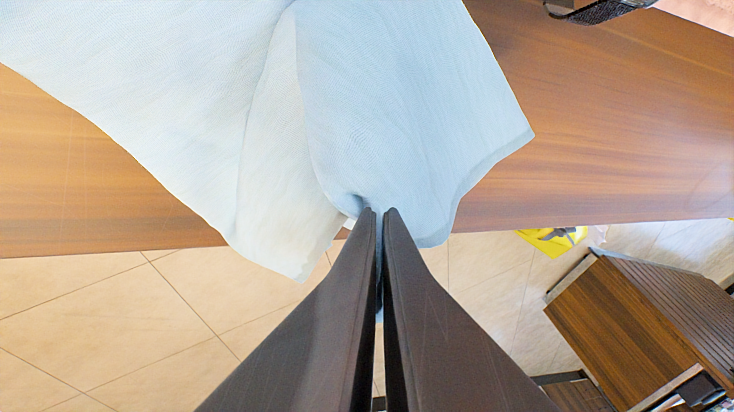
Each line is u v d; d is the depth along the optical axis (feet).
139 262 4.985
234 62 0.430
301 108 0.432
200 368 6.871
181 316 5.878
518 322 10.972
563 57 0.647
